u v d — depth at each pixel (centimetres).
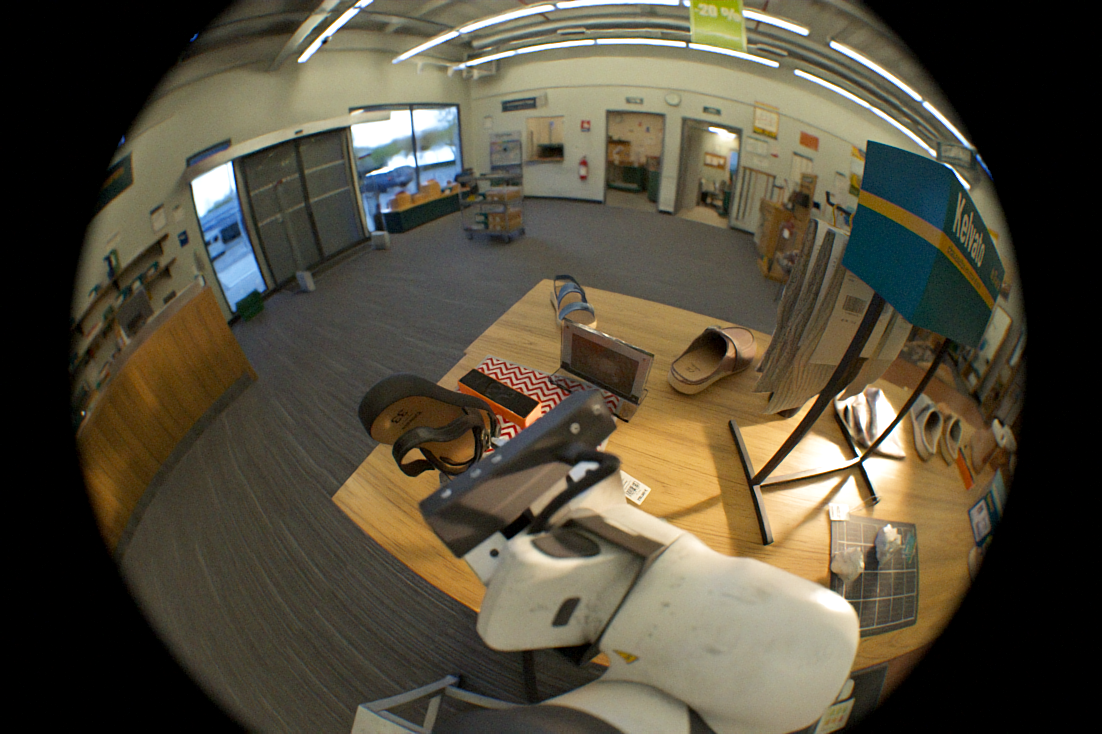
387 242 387.8
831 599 5.8
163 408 81.5
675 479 37.7
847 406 39.4
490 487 13.7
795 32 122.2
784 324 32.0
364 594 75.9
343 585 76.6
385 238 381.7
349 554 87.9
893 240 10.7
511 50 337.9
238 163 176.7
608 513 15.5
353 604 71.4
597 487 19.5
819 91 206.1
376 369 178.5
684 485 36.8
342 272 334.1
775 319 222.9
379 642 61.6
